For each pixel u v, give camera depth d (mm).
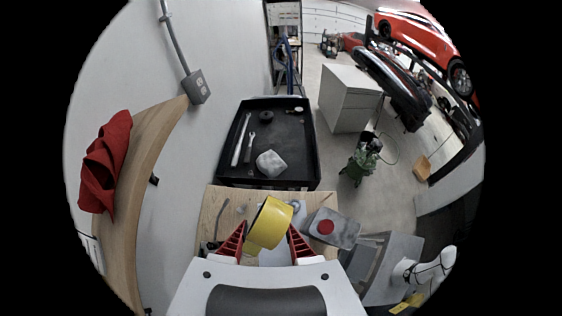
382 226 985
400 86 993
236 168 609
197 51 350
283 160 610
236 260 91
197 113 441
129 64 113
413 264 199
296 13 1178
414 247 309
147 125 120
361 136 1497
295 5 1053
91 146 58
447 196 429
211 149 563
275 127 726
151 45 150
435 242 502
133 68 130
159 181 271
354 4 2541
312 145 644
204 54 398
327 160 1511
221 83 591
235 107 807
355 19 3360
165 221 268
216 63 505
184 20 208
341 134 1703
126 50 82
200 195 470
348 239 201
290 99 771
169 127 123
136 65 135
